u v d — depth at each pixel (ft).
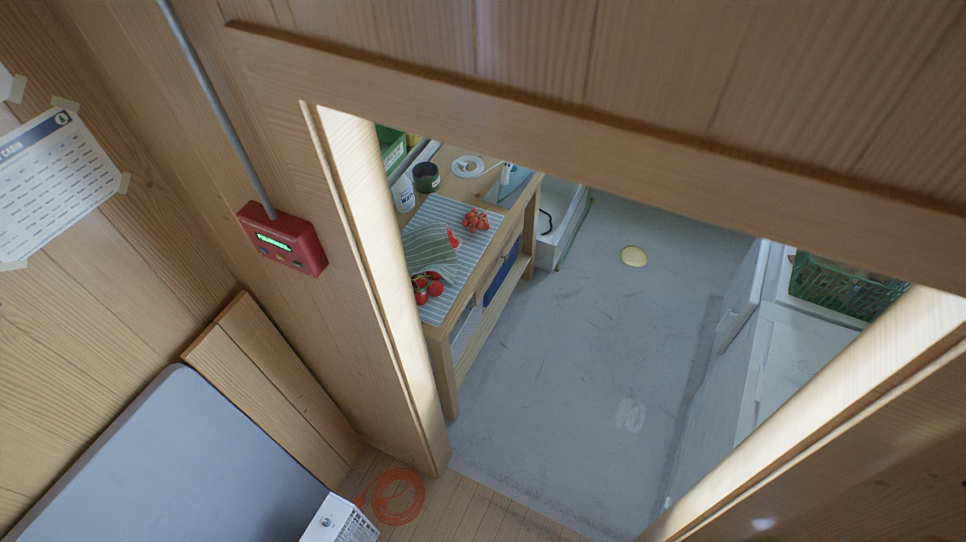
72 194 3.482
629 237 10.640
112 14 2.774
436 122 2.191
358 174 3.100
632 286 9.873
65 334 3.765
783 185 1.687
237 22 2.365
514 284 8.965
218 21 2.431
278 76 2.437
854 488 2.921
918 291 2.186
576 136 1.916
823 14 1.346
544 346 9.119
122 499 4.441
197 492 5.194
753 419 5.149
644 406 8.389
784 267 6.308
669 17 1.521
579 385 8.645
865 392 2.315
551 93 1.897
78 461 4.101
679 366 8.812
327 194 3.045
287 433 6.261
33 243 3.365
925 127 1.432
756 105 1.595
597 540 7.203
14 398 3.589
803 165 1.669
